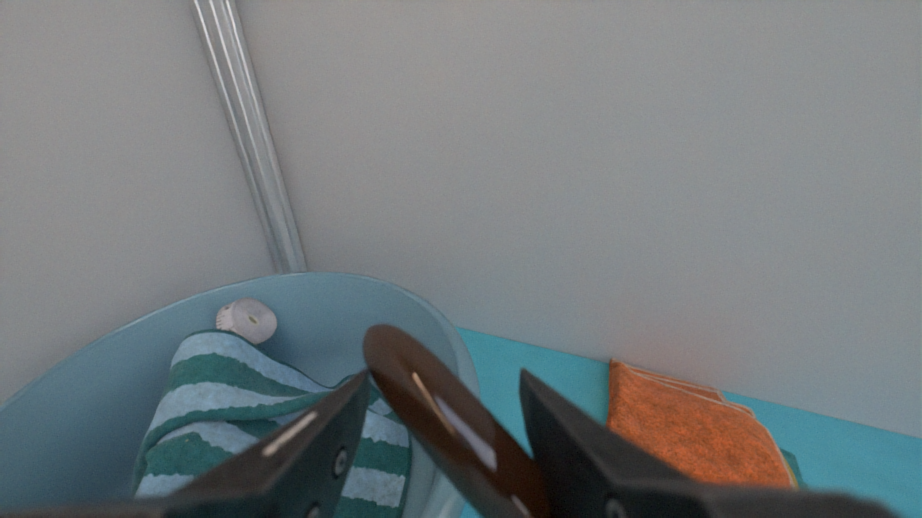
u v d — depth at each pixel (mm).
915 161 252
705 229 321
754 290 334
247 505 58
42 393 238
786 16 237
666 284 359
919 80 232
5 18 239
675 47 263
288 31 353
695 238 327
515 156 343
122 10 295
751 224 306
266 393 287
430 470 290
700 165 297
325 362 388
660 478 67
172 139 349
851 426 364
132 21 303
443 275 448
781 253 310
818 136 263
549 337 443
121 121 308
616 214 339
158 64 326
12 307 266
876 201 271
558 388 400
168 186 353
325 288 359
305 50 357
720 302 350
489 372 419
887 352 323
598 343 423
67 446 245
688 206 315
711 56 259
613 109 296
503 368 424
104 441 267
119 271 326
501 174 356
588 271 380
